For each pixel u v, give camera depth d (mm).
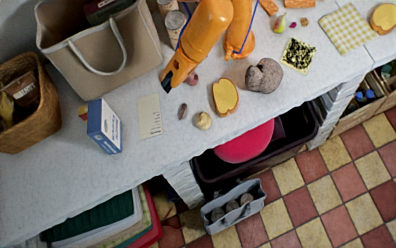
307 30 1008
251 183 1407
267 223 1541
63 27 993
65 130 1019
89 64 892
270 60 883
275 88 901
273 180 1615
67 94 1073
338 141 1634
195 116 958
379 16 959
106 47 872
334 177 1570
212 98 971
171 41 1028
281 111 938
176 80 703
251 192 1570
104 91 1021
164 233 1606
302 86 936
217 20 555
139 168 924
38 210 928
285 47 997
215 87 961
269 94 944
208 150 1528
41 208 929
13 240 908
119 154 953
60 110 1047
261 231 1532
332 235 1471
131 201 1324
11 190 968
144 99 1011
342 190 1540
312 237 1482
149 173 915
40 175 971
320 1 1043
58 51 810
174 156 920
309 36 998
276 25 1010
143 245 1568
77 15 981
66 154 984
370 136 1616
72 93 1071
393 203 1478
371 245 1428
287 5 1044
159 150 935
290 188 1586
